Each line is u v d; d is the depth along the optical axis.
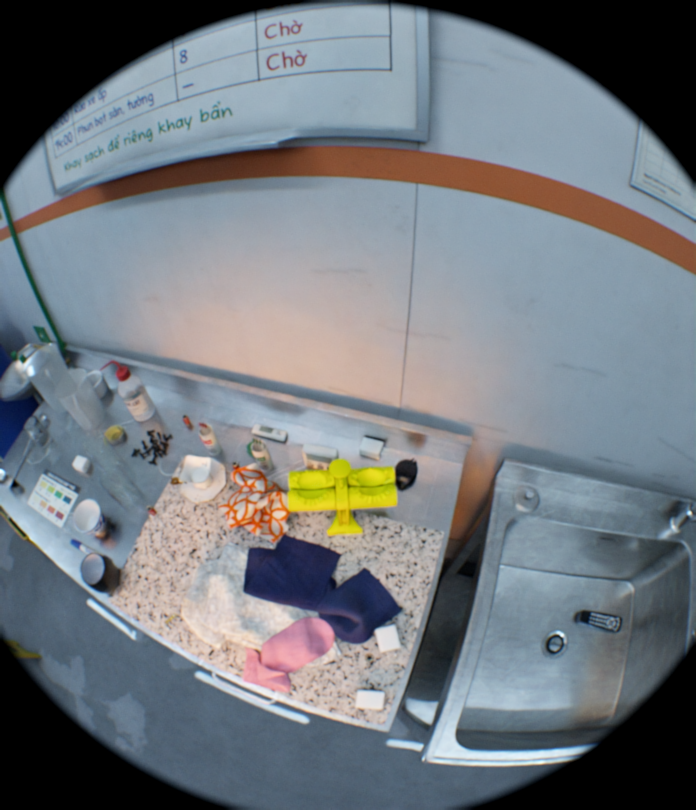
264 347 0.855
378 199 0.517
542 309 0.562
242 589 0.626
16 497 0.762
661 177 0.291
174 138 0.474
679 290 0.406
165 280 0.779
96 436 0.910
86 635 1.239
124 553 0.695
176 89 0.389
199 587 0.618
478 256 0.537
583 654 0.721
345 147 0.459
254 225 0.613
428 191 0.481
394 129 0.402
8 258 0.882
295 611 0.619
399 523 0.748
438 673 1.073
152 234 0.681
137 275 0.790
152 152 0.501
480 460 0.914
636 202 0.349
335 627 0.598
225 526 0.748
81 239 0.736
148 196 0.603
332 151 0.469
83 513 0.720
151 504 0.779
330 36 0.297
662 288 0.424
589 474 0.815
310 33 0.295
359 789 0.864
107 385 1.036
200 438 0.892
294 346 0.823
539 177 0.398
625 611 0.775
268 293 0.730
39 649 1.105
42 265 0.861
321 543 0.725
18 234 0.769
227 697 1.151
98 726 0.908
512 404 0.743
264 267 0.682
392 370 0.786
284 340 0.818
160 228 0.664
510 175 0.414
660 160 0.271
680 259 0.368
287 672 0.542
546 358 0.630
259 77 0.369
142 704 1.060
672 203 0.309
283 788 0.858
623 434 0.681
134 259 0.751
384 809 0.779
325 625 0.599
